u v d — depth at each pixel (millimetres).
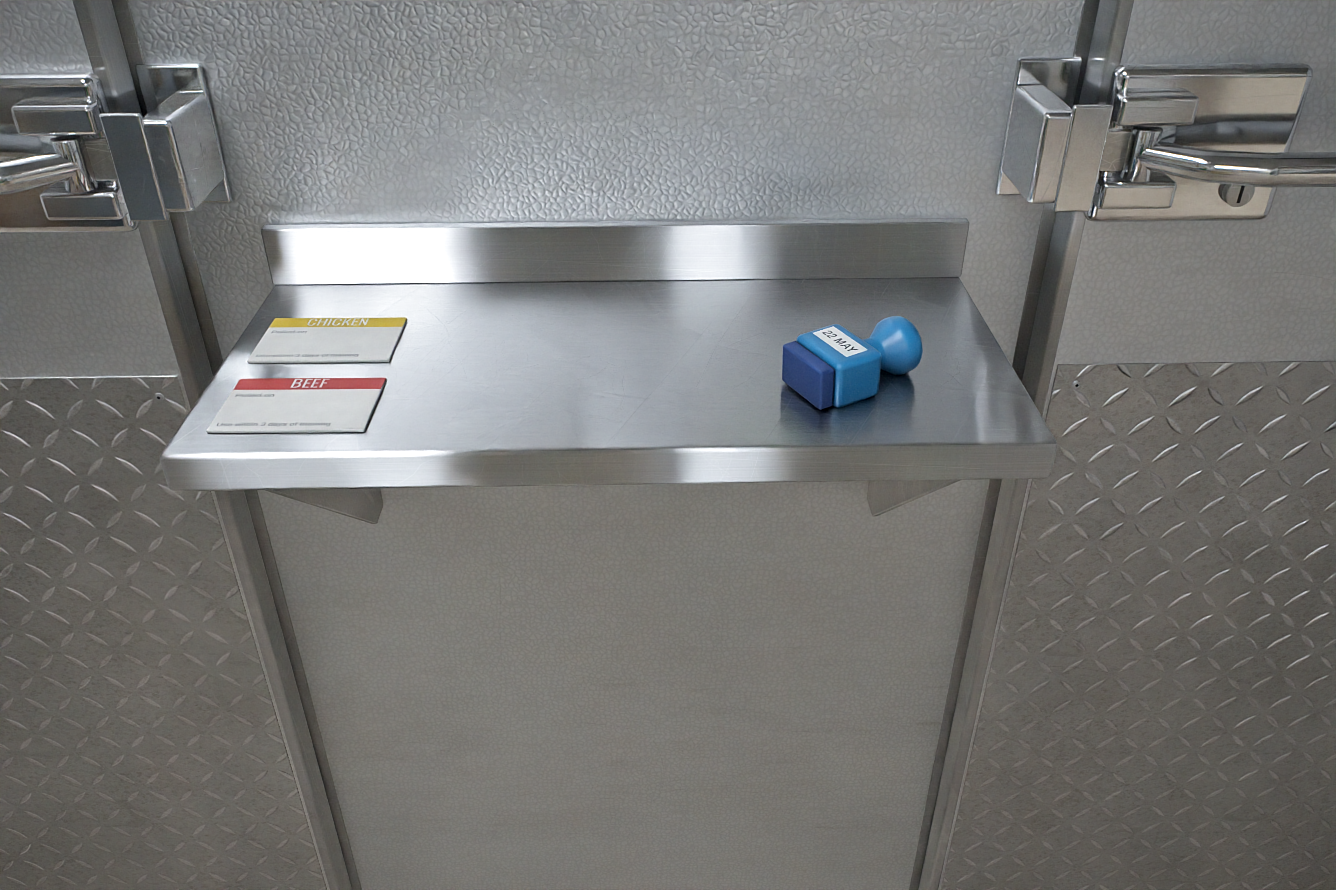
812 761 1267
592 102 840
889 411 733
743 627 1147
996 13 810
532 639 1150
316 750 1234
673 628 1146
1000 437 705
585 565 1096
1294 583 1075
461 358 797
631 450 696
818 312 860
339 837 1320
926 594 1128
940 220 891
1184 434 974
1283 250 879
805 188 882
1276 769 1230
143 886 1301
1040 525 1027
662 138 857
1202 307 906
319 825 1247
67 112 762
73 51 772
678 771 1271
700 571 1103
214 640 1084
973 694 1153
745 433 710
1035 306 944
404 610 1123
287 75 823
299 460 693
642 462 700
